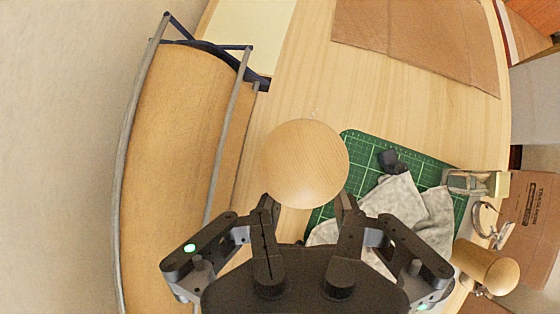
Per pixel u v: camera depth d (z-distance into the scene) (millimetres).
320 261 84
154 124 181
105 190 265
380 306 57
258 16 346
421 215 281
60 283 150
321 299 64
